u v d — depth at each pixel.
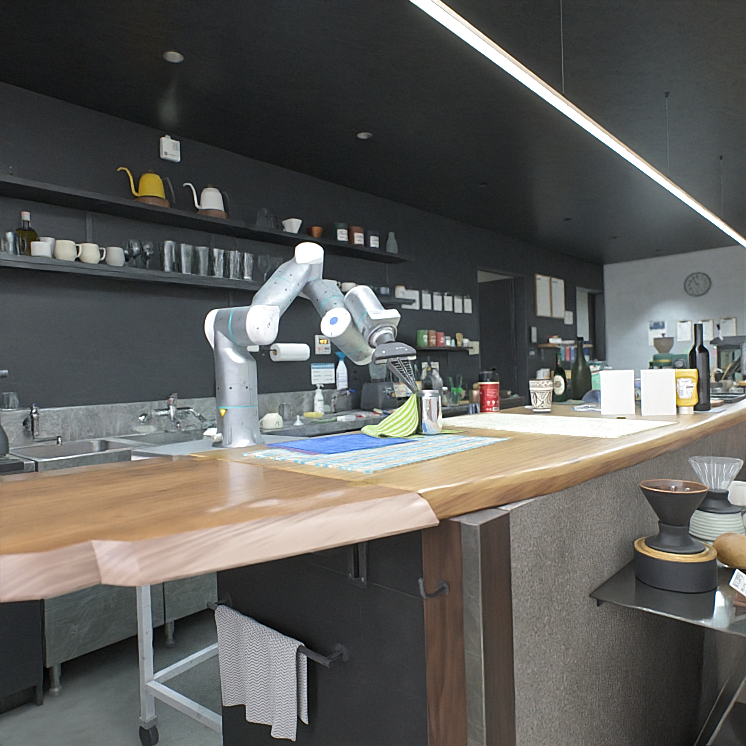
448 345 4.442
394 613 0.923
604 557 1.147
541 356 6.022
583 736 1.057
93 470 1.088
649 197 4.367
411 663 0.901
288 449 1.251
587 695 1.074
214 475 0.993
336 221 3.808
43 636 1.948
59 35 2.066
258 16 1.993
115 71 2.322
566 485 0.988
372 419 3.168
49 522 0.704
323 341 3.681
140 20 1.994
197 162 3.046
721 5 2.014
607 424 1.561
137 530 0.655
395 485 0.859
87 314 2.617
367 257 3.928
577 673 1.041
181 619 2.582
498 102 2.704
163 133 2.905
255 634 1.098
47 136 2.503
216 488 0.880
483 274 6.260
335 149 3.217
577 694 1.040
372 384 3.721
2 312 2.366
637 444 1.217
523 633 0.892
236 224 2.976
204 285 2.984
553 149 3.322
